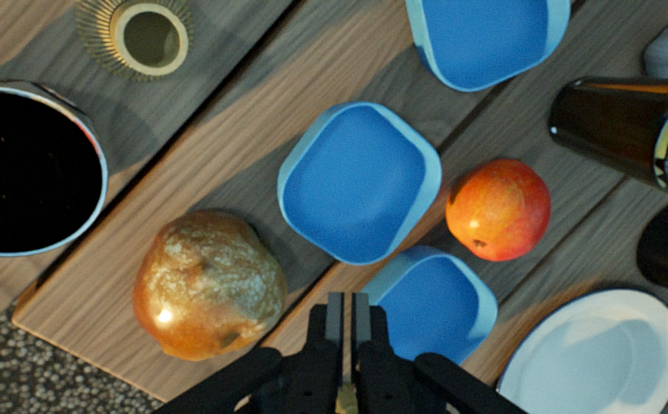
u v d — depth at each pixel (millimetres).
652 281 565
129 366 435
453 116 452
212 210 400
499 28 433
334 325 219
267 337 472
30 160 315
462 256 499
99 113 371
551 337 560
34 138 312
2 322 1150
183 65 377
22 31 345
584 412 608
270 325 404
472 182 426
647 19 478
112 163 383
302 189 424
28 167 316
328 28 399
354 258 417
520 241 419
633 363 606
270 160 417
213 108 393
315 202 430
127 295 416
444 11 416
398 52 421
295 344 474
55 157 318
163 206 403
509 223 412
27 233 327
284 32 391
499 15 430
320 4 392
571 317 543
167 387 450
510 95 461
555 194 508
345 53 409
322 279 469
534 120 476
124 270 409
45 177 320
